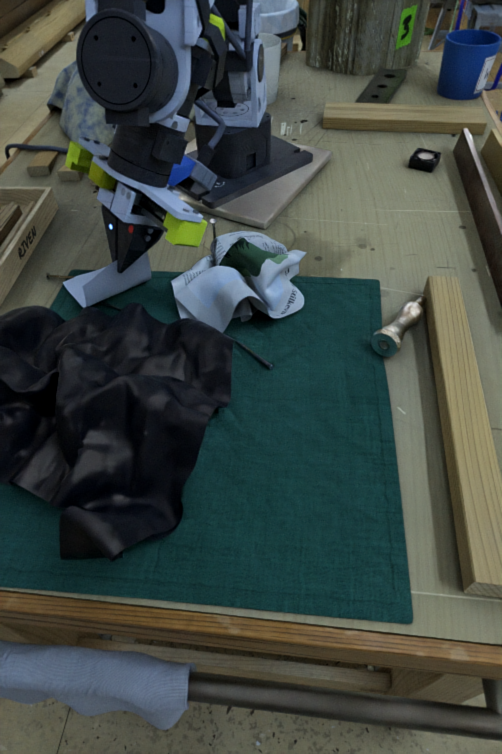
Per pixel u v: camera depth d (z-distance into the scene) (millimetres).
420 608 310
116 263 477
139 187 411
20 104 2950
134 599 320
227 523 350
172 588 322
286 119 791
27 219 569
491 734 420
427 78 883
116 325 449
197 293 475
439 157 667
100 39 310
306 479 370
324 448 387
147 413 343
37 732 931
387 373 437
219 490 367
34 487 353
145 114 340
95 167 426
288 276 520
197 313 479
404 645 297
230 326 482
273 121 788
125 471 354
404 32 859
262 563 331
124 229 443
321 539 340
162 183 425
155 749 907
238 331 477
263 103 608
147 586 324
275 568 328
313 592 318
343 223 593
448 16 3783
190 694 447
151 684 444
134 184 410
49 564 336
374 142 728
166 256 563
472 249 550
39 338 463
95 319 462
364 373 436
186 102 391
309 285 517
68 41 3723
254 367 446
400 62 917
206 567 330
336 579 322
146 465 347
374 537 340
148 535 311
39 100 2980
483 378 429
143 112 337
